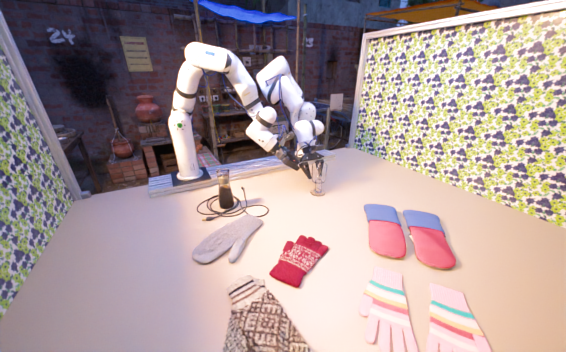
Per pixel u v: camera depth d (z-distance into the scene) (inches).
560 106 30.34
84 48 110.94
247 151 170.04
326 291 23.25
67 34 106.52
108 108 124.38
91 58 113.58
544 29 30.24
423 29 42.33
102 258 27.59
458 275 24.94
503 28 33.68
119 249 28.97
